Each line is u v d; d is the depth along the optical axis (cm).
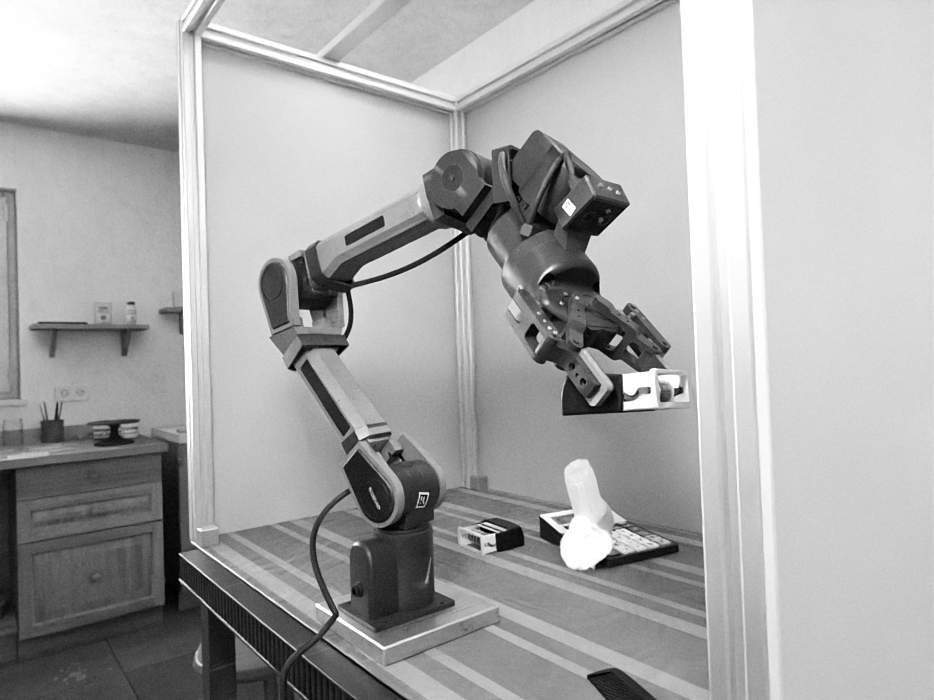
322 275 71.0
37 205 318.5
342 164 121.8
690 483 96.8
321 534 102.4
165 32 234.0
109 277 337.8
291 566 86.5
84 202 331.7
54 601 262.8
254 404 109.1
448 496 127.8
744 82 28.6
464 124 137.9
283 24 231.3
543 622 65.3
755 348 28.4
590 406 45.1
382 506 63.0
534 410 123.2
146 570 285.6
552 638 61.5
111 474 277.7
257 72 111.6
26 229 315.2
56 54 247.2
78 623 267.8
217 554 93.3
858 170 35.9
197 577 88.3
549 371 119.8
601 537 81.2
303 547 95.4
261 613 71.1
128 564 280.7
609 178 108.0
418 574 64.2
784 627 28.0
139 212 348.3
